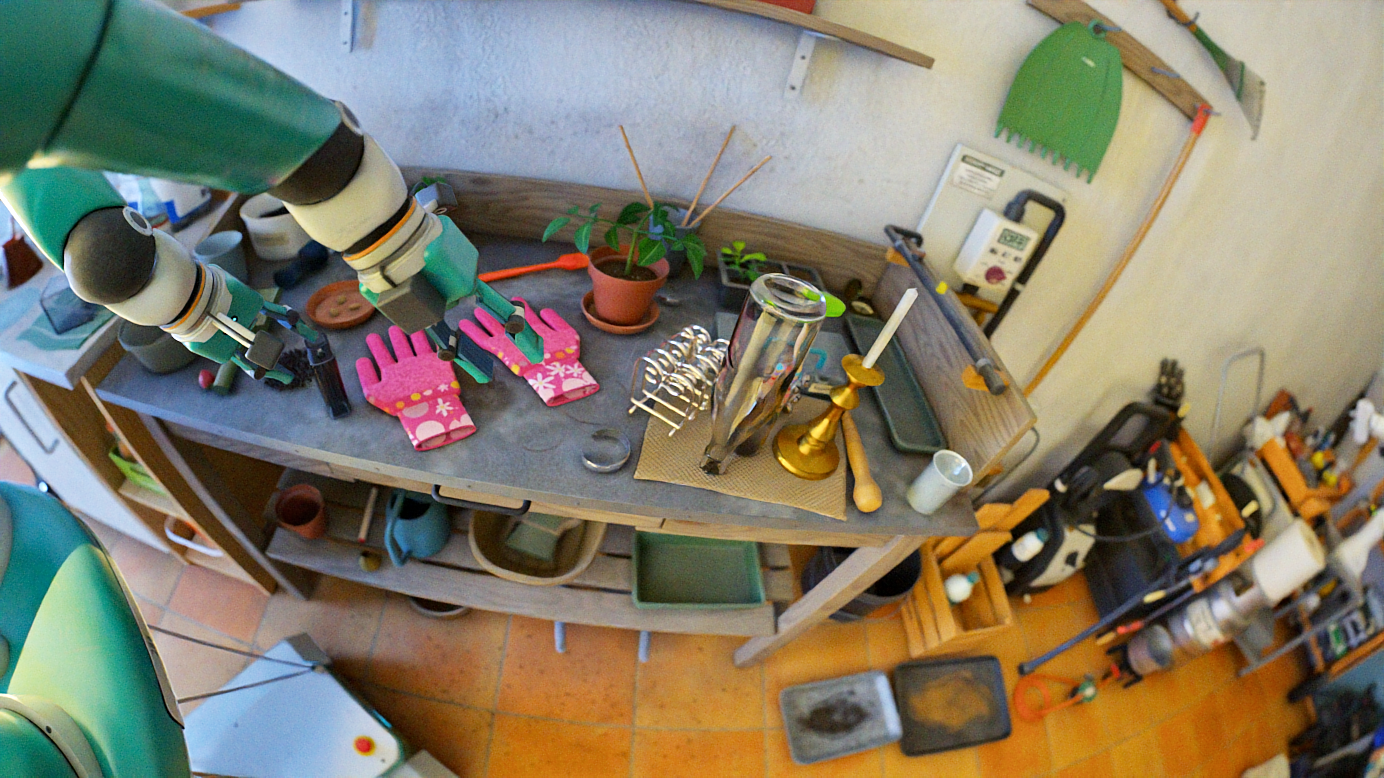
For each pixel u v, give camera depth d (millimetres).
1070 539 1203
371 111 757
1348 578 673
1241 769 716
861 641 1283
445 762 855
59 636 177
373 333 655
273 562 903
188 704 719
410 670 1008
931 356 756
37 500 247
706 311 840
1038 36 598
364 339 642
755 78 732
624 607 977
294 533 914
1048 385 1205
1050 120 678
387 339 651
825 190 874
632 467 575
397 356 618
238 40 601
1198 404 1251
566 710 1025
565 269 861
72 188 158
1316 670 969
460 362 402
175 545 939
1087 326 1052
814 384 711
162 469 648
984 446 596
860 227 926
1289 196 644
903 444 654
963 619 1368
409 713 924
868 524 569
